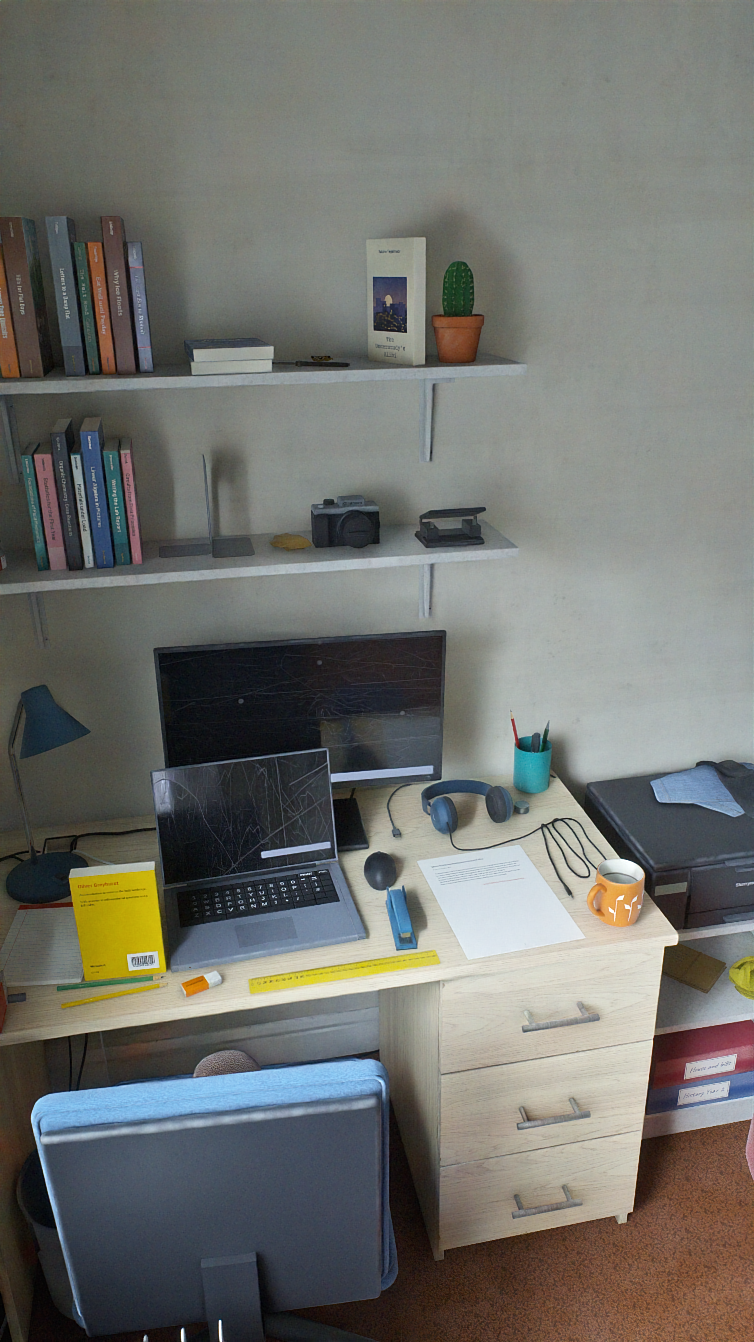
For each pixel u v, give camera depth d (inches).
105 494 65.42
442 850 75.77
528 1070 69.11
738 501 82.20
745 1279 74.11
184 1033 91.37
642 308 74.52
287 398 71.80
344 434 73.60
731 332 76.61
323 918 67.25
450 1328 71.03
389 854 75.36
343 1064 47.65
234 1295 50.83
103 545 66.49
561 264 72.11
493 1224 74.38
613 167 70.31
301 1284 52.18
